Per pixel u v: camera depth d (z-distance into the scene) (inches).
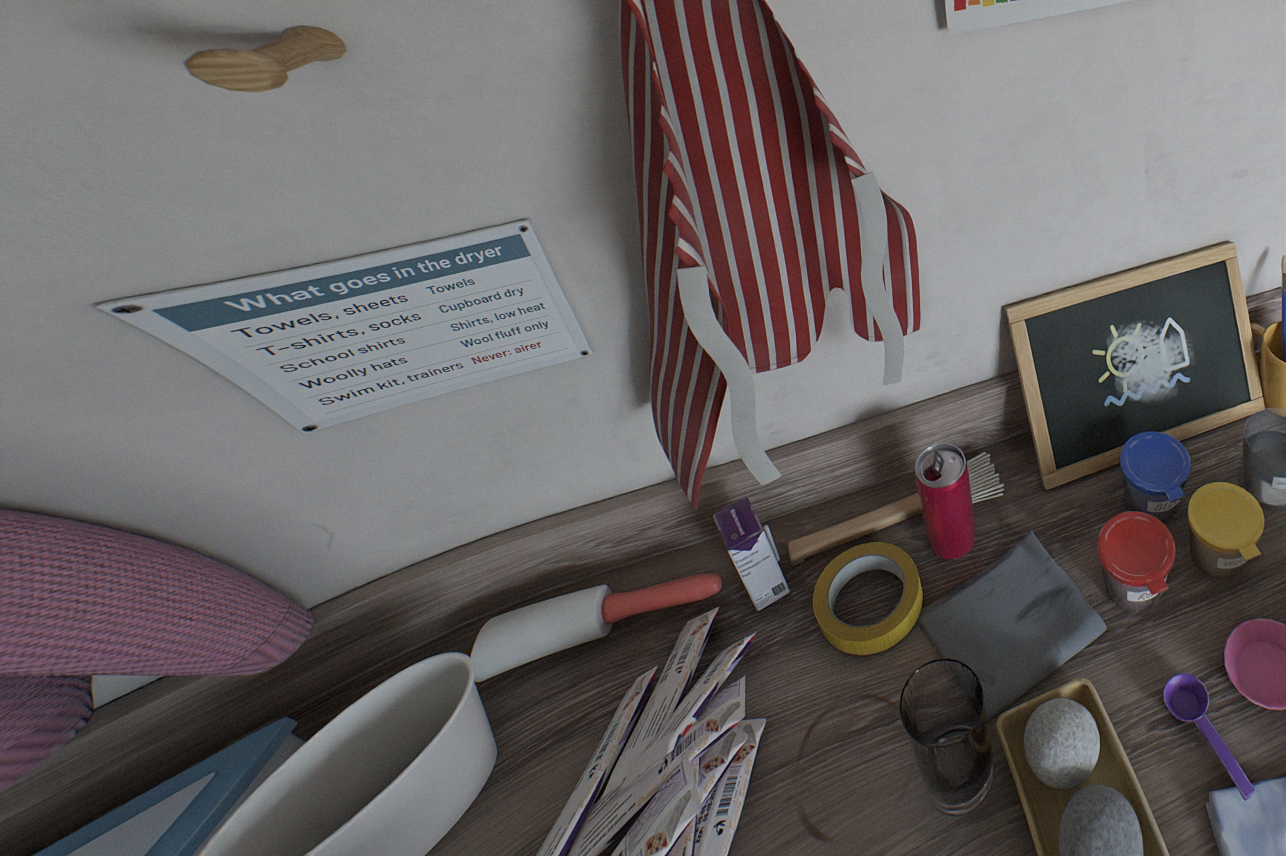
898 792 25.92
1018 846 24.67
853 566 32.18
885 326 27.33
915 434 35.60
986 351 35.68
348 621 29.48
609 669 29.59
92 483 25.02
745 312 29.00
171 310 22.75
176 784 28.06
